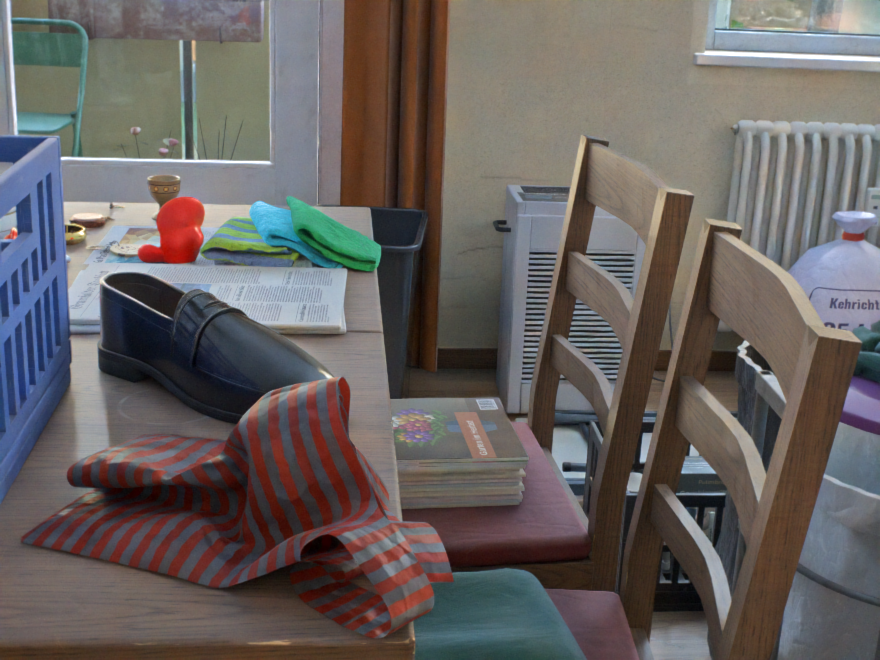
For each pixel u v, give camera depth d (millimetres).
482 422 1716
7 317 971
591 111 3314
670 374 1345
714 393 3392
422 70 3101
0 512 942
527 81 3276
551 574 1564
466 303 3452
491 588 1291
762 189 3286
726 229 1283
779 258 3430
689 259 3464
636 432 1522
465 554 1529
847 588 1461
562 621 1231
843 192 3310
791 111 3356
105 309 1216
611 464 1530
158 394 1184
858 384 1475
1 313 949
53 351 1128
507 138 3318
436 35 3047
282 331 1366
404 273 2790
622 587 1427
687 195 1436
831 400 956
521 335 3101
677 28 3263
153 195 1828
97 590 840
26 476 1003
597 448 2465
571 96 3297
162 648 787
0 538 903
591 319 3158
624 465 1533
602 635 1343
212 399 1135
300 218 1615
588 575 1572
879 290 3116
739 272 1217
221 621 810
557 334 1855
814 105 3356
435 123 3109
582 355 1769
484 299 3453
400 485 1598
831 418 961
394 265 2778
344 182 3169
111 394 1180
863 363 1485
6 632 787
